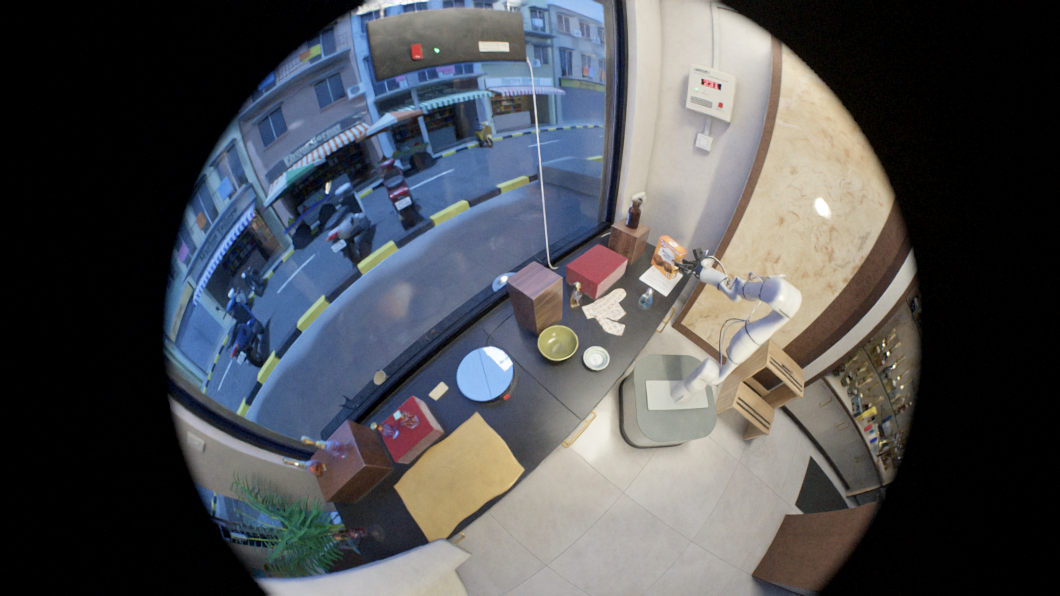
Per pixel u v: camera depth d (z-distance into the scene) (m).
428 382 0.809
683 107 0.629
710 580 0.503
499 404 0.752
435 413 0.739
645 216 1.403
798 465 0.742
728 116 0.456
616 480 1.013
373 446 0.606
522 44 0.235
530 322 0.832
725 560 0.561
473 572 0.727
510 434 0.692
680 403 0.925
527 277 0.744
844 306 0.372
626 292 0.999
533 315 0.767
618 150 0.882
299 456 0.469
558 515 0.932
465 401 0.762
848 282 0.313
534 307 0.721
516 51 0.251
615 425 1.187
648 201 1.297
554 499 0.985
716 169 0.788
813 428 0.745
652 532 0.811
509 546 0.835
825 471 0.570
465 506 0.557
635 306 0.951
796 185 0.353
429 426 0.636
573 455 1.114
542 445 0.667
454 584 0.341
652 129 0.845
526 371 0.818
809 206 0.352
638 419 0.919
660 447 1.065
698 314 1.259
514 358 0.848
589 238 1.219
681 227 1.245
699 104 0.512
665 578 0.611
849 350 0.388
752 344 0.486
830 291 0.431
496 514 0.944
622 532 0.840
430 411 0.743
